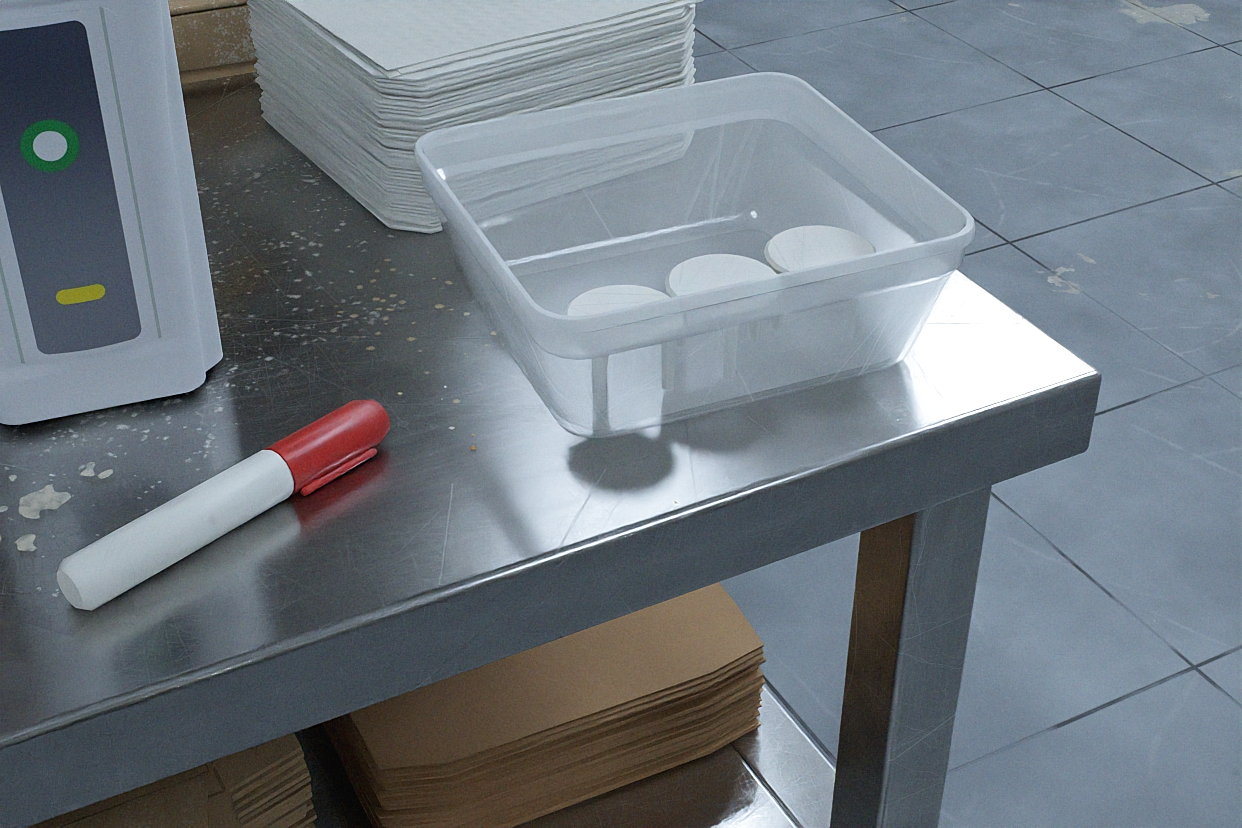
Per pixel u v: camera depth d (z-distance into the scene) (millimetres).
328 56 764
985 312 707
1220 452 2121
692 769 930
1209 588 1909
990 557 1953
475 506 600
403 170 747
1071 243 2556
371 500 603
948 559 734
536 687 893
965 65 3096
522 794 884
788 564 1943
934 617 751
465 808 870
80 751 523
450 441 632
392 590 563
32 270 601
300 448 599
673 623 934
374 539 585
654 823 898
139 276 617
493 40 748
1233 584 1915
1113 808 1644
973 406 651
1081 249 2541
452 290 721
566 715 877
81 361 626
